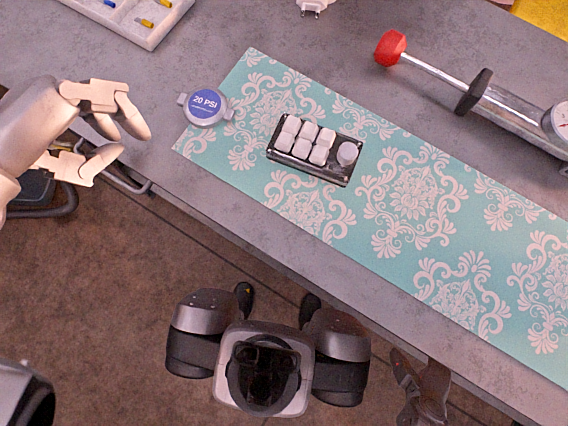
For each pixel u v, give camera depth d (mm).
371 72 451
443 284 382
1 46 463
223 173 414
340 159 388
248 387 415
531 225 399
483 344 367
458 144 426
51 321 1211
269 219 402
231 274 1254
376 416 1136
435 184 411
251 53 457
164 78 449
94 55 458
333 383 508
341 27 469
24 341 1193
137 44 460
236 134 427
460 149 424
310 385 465
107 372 1169
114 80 448
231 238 1084
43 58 457
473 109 415
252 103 438
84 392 1153
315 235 396
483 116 417
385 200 406
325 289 382
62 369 1171
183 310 550
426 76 450
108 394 1152
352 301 379
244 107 436
